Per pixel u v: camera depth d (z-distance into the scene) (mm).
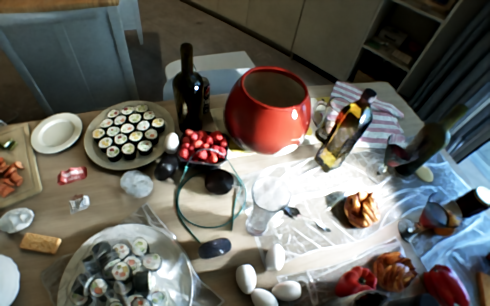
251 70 705
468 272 604
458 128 2004
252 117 640
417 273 540
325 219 667
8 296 424
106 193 644
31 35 1058
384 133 873
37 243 530
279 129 644
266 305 490
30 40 1074
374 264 586
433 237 659
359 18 1771
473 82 1636
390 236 652
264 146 682
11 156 659
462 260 623
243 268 534
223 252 532
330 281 570
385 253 598
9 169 621
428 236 660
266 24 2404
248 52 2491
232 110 679
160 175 637
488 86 1567
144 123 756
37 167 659
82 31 1120
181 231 610
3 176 619
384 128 887
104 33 1163
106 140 707
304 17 2085
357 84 1063
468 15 1692
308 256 603
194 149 728
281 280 563
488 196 651
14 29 1018
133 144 706
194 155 695
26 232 553
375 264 584
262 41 2644
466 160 1943
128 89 1471
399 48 1939
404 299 281
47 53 1148
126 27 2213
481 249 649
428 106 1997
